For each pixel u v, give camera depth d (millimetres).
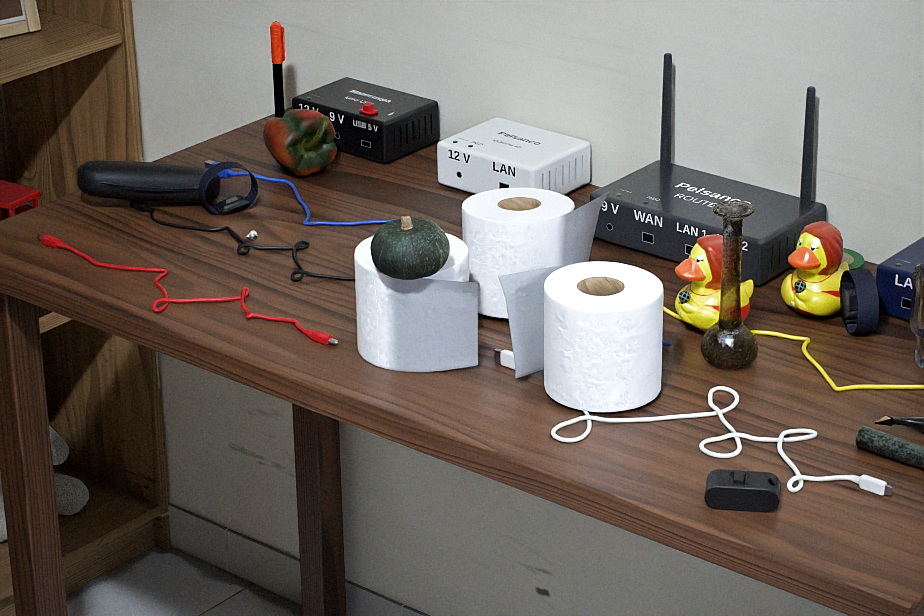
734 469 2066
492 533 2997
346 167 2746
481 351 2290
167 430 3362
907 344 2292
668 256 2477
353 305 2392
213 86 3056
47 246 2543
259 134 2851
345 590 3170
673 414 2163
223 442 3289
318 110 2787
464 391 2212
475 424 2150
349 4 2849
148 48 3113
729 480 2003
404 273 2176
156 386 3323
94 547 3310
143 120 3169
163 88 3121
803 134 2484
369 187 2688
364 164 2754
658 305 2147
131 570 3378
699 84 2550
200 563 3393
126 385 3354
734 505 1997
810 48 2442
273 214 2618
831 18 2413
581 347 2138
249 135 2848
